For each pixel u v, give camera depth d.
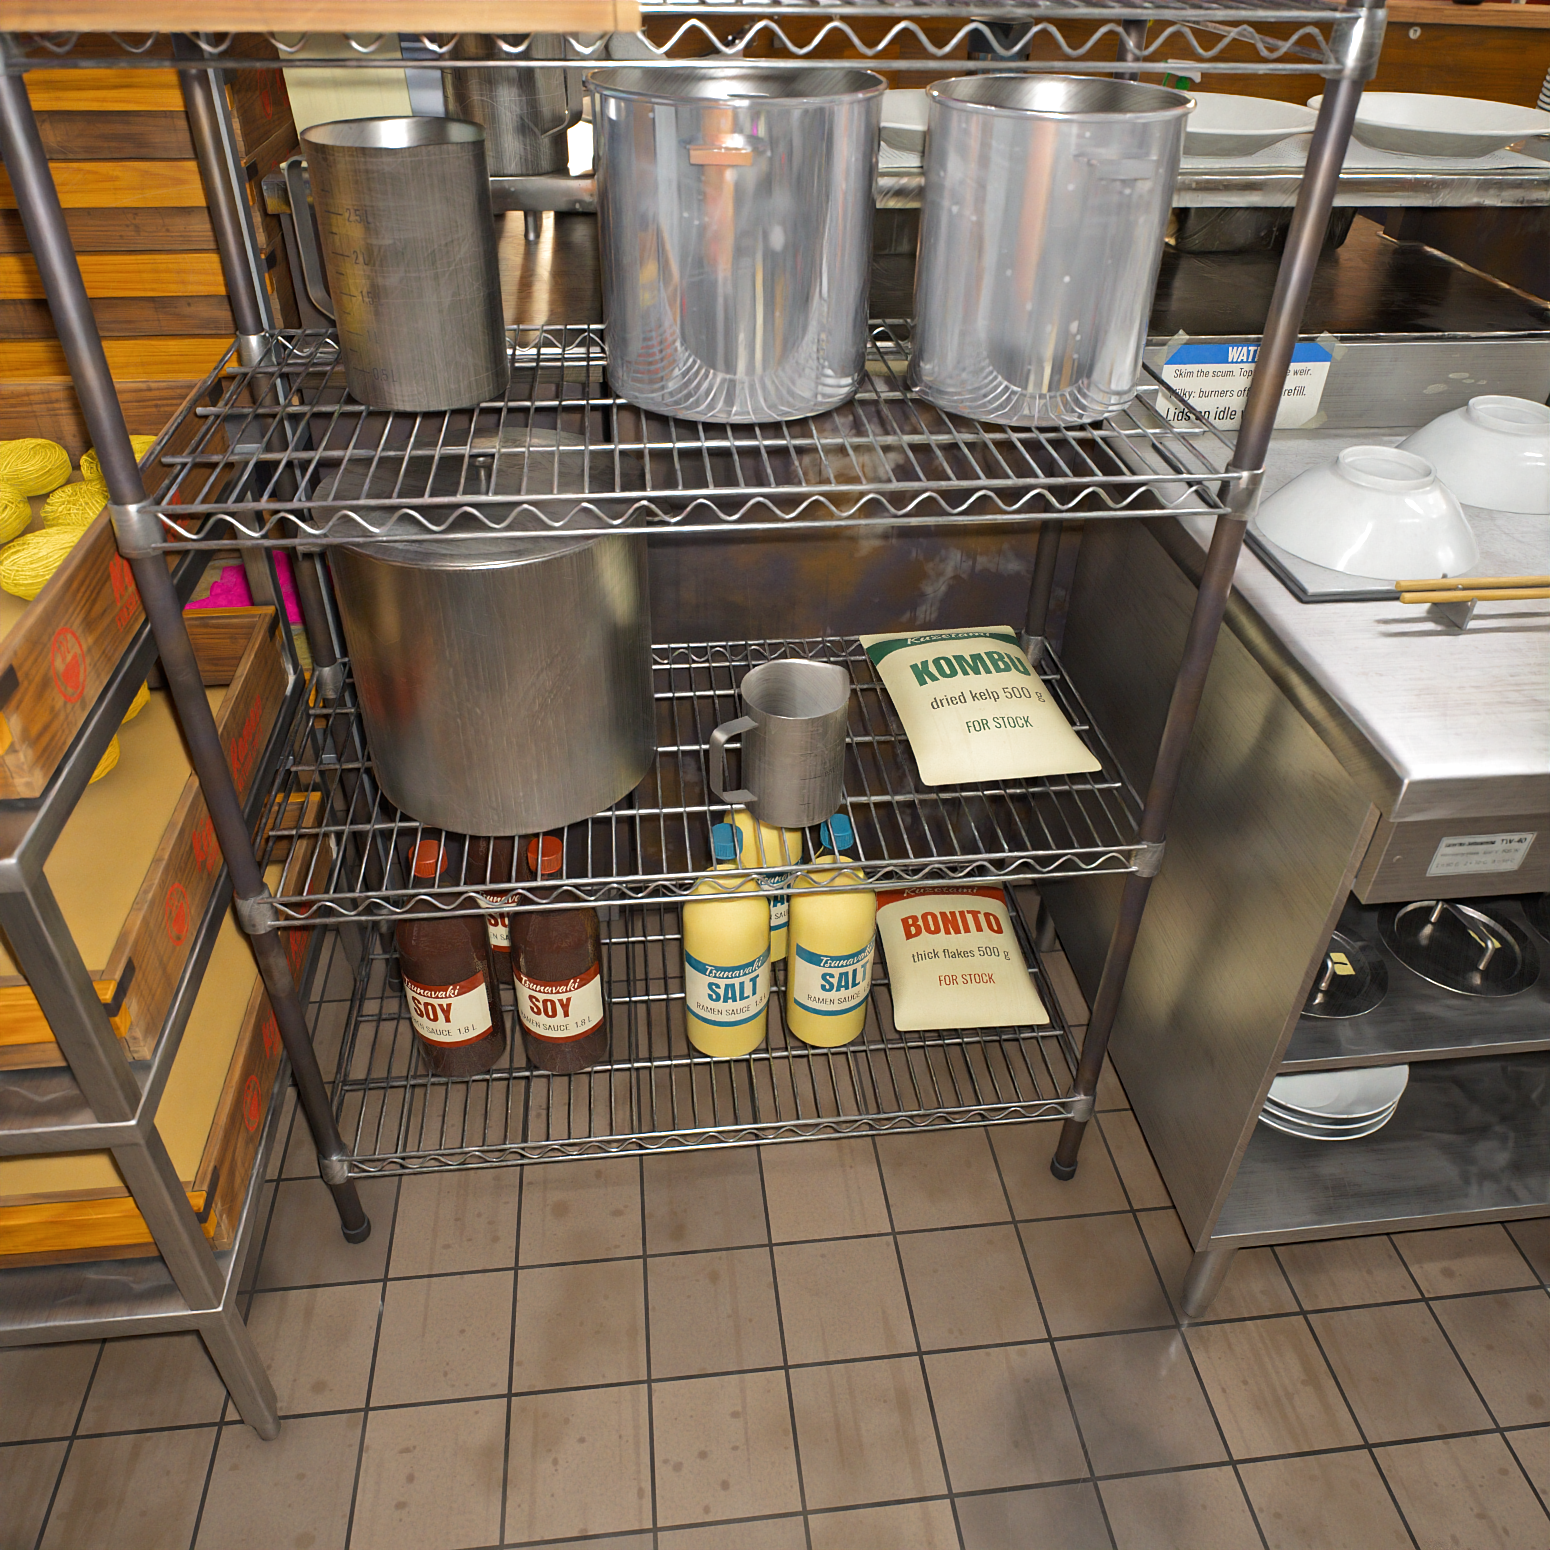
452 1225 1.480
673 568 1.532
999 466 1.500
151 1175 0.997
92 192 1.330
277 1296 1.403
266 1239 1.460
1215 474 0.988
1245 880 1.149
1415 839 0.946
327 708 1.398
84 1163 1.216
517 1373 1.336
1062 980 1.825
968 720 1.280
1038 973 1.836
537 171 1.246
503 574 1.044
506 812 1.191
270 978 1.196
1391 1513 1.234
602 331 1.501
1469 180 1.345
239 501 1.295
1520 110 1.469
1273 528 1.194
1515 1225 1.503
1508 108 1.482
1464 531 1.153
